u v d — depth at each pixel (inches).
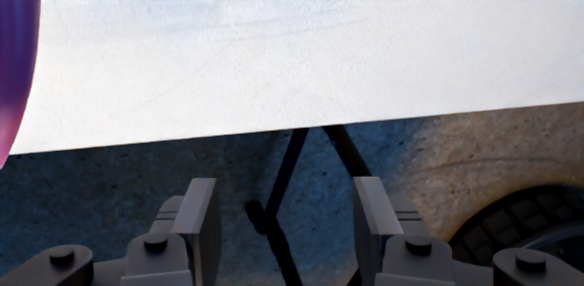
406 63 11.15
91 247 51.18
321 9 9.95
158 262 4.57
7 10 2.97
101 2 8.92
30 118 9.89
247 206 52.31
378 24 10.43
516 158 57.96
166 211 6.00
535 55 11.85
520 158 58.11
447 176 57.08
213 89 10.44
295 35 10.15
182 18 9.42
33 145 10.25
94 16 9.03
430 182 57.02
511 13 11.02
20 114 3.41
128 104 10.19
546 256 4.32
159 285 3.87
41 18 8.85
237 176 50.12
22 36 3.07
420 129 52.02
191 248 5.14
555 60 12.08
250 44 10.04
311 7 9.88
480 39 11.23
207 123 10.88
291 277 44.43
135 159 46.22
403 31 10.66
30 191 45.65
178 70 10.01
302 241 57.89
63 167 44.98
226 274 58.22
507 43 11.46
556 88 12.62
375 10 10.23
